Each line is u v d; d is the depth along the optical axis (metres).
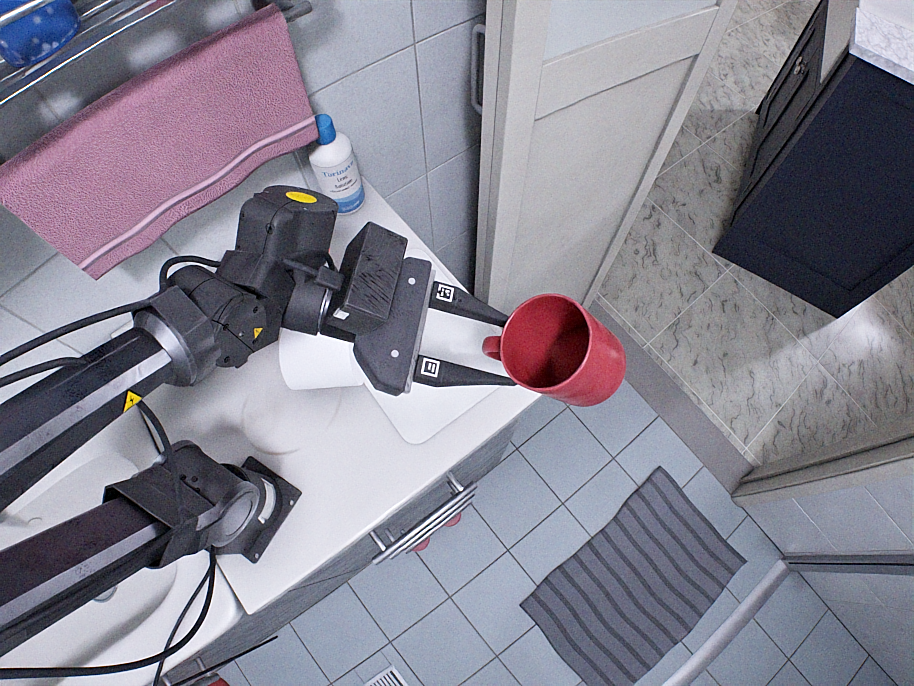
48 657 0.517
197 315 0.277
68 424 0.206
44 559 0.232
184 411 0.545
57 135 0.326
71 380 0.221
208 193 0.472
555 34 0.475
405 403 0.545
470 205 0.980
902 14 1.176
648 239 1.637
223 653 0.753
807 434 1.339
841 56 0.963
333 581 0.890
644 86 0.647
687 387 1.414
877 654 1.021
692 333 1.488
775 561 1.189
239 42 0.374
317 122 0.532
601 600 1.167
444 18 0.570
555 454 1.340
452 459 0.522
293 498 0.500
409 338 0.381
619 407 1.393
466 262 1.175
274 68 0.417
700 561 1.198
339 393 0.554
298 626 1.150
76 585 0.238
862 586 0.945
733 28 2.214
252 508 0.401
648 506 1.264
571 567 1.201
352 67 0.545
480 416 0.541
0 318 0.448
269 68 0.414
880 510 0.788
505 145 0.578
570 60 0.511
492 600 1.181
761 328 1.492
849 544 0.920
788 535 1.125
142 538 0.294
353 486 0.510
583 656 1.106
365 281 0.310
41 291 0.468
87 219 0.393
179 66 0.357
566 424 1.375
